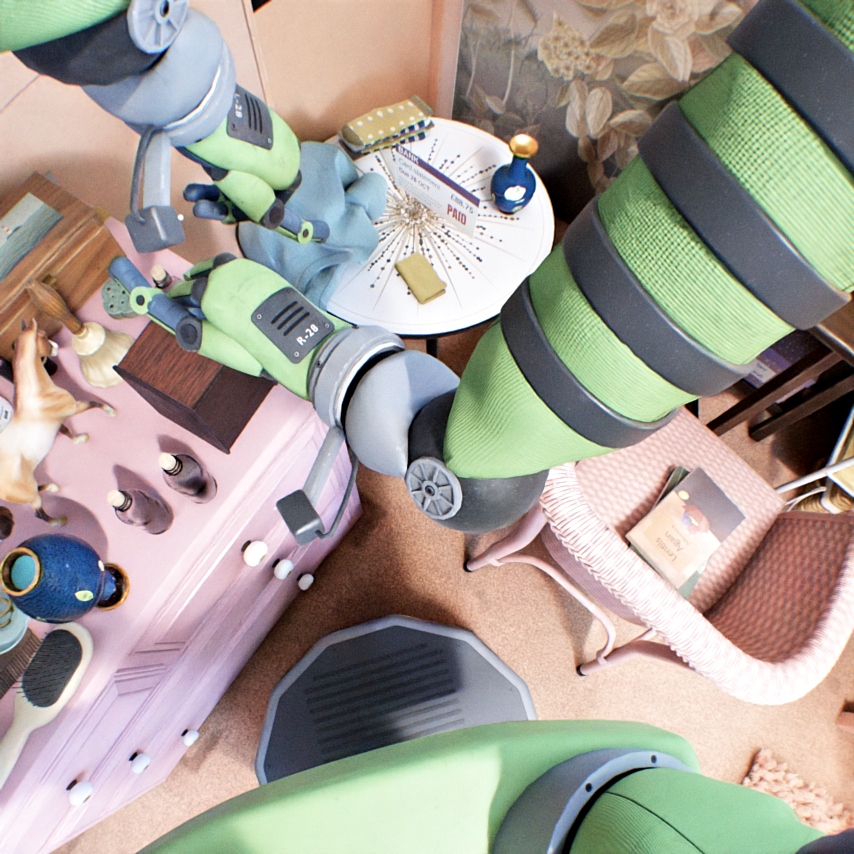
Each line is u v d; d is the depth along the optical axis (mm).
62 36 119
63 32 117
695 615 618
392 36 988
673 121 114
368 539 1351
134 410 591
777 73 87
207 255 981
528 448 193
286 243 908
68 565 434
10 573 420
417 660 1043
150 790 1268
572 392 166
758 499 922
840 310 614
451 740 386
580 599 1032
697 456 935
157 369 480
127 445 585
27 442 467
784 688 615
